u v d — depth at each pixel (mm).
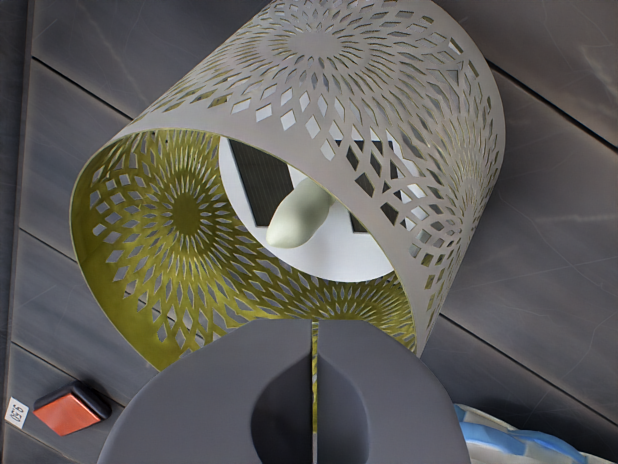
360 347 166
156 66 277
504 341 314
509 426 329
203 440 127
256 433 141
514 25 225
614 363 302
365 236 241
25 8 283
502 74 237
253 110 170
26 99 315
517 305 298
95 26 274
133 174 221
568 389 320
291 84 179
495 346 317
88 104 300
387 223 173
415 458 126
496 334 312
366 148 177
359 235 242
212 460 123
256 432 141
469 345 322
